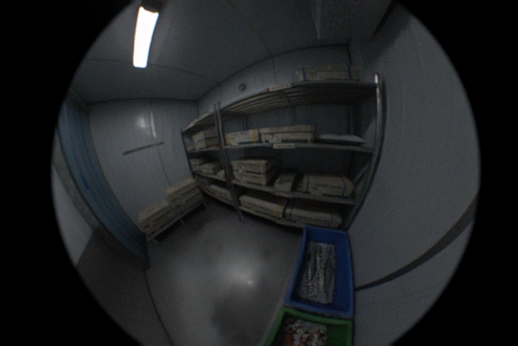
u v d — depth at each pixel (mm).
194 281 445
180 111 1209
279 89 466
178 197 1112
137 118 585
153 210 775
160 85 569
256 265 707
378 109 257
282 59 651
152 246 606
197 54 427
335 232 590
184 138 1418
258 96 582
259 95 565
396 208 190
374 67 190
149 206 830
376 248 223
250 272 634
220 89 1128
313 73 364
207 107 1389
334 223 661
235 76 949
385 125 274
